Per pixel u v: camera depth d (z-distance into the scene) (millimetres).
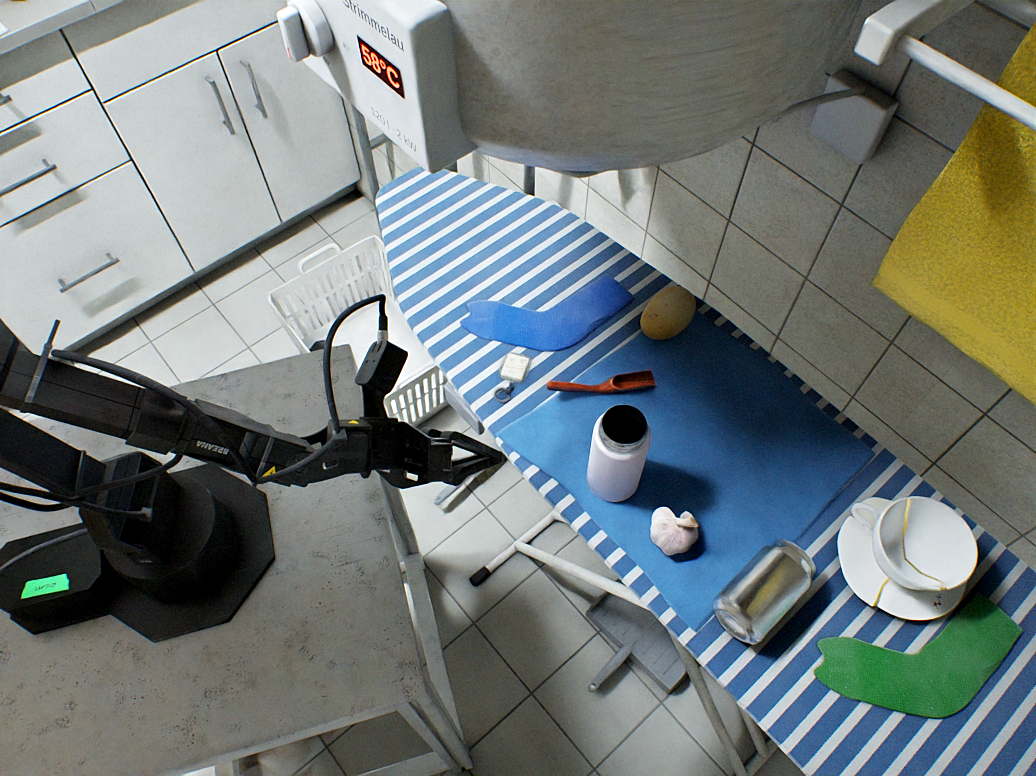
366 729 1638
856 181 957
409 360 2119
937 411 1072
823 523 940
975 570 909
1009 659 856
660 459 985
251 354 2134
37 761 793
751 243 1174
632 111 567
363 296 2157
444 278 1138
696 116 582
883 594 884
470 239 1177
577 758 1609
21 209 1703
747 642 842
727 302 1305
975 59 759
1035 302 566
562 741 1626
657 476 973
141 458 809
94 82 1628
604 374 1050
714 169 1144
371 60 584
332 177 2273
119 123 1726
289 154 2110
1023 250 549
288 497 949
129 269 2006
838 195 992
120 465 770
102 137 1721
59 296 1917
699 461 983
